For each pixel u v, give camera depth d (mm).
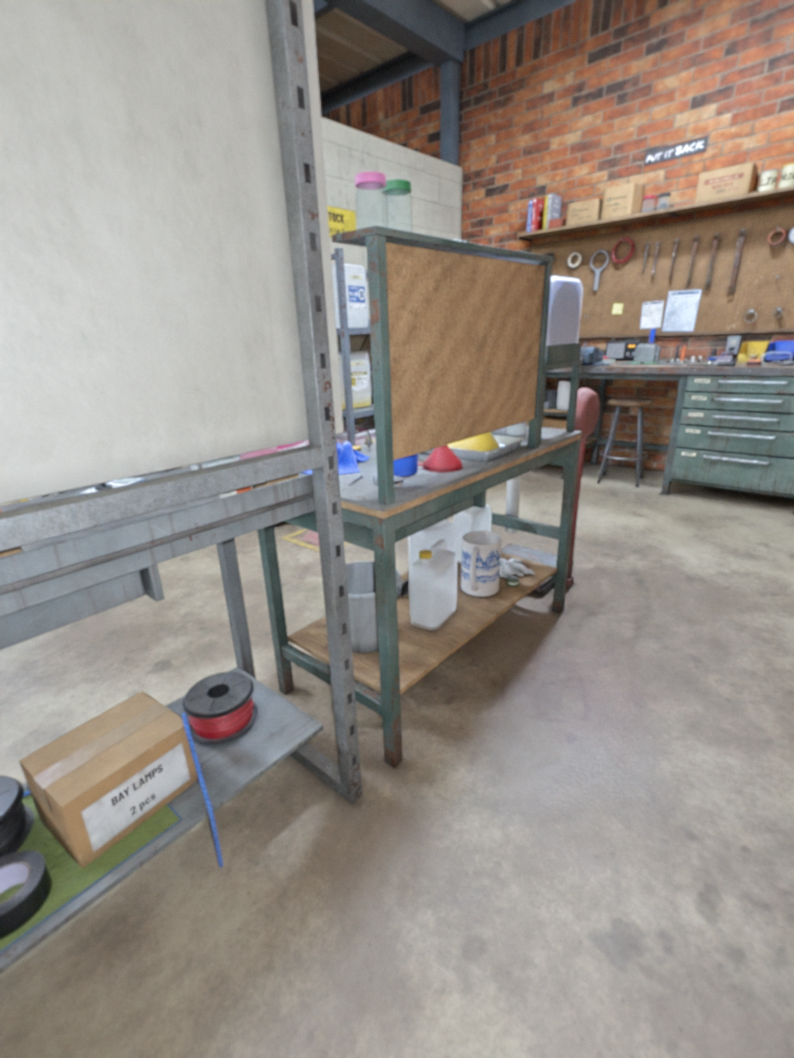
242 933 1099
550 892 1156
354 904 1144
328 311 1024
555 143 4211
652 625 2154
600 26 3816
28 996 1018
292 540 3164
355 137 3825
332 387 1073
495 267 1346
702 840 1264
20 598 764
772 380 3178
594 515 3424
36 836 1089
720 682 1806
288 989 1006
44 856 1047
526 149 4366
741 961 1033
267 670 1941
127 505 770
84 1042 950
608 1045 920
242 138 828
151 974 1039
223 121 801
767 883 1170
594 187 4116
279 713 1405
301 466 1002
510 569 2100
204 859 1253
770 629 2106
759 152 3450
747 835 1275
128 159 717
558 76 4071
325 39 4575
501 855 1237
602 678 1840
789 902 1133
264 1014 972
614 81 3848
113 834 1055
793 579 2503
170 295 794
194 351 839
